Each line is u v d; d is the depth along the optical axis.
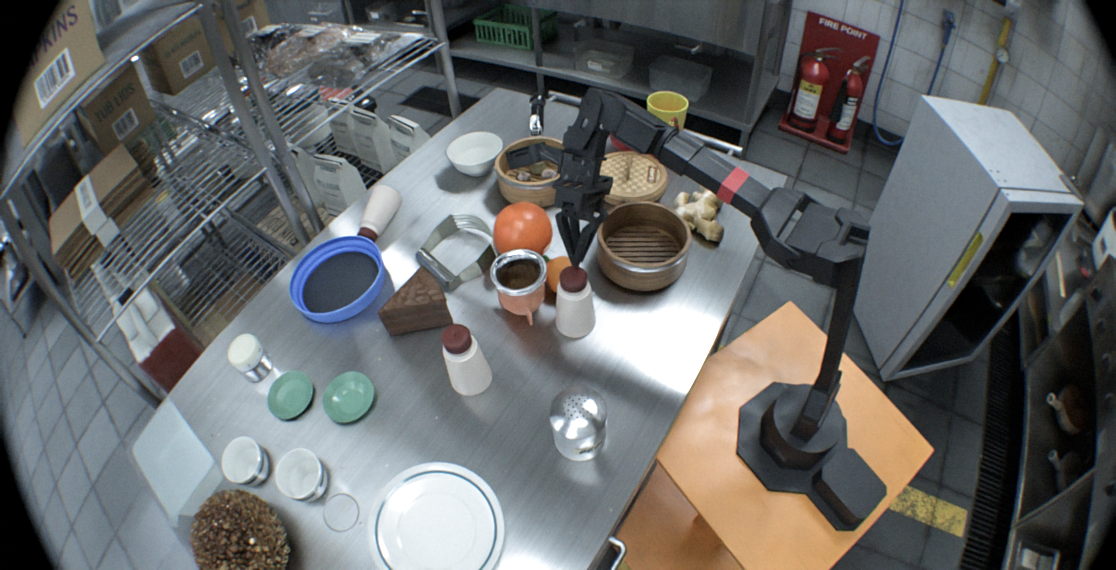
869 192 2.167
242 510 0.482
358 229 0.938
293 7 3.156
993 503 1.302
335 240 0.881
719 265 0.846
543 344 0.761
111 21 5.134
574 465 0.641
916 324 1.330
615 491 0.616
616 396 0.702
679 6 1.905
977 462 1.303
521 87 2.807
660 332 0.766
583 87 2.778
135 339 0.752
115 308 0.752
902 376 1.524
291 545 0.562
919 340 1.335
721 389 0.875
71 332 1.790
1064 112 1.517
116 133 0.922
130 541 1.169
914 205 1.291
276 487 0.615
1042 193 0.903
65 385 1.574
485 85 2.848
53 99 0.403
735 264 0.846
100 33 0.870
